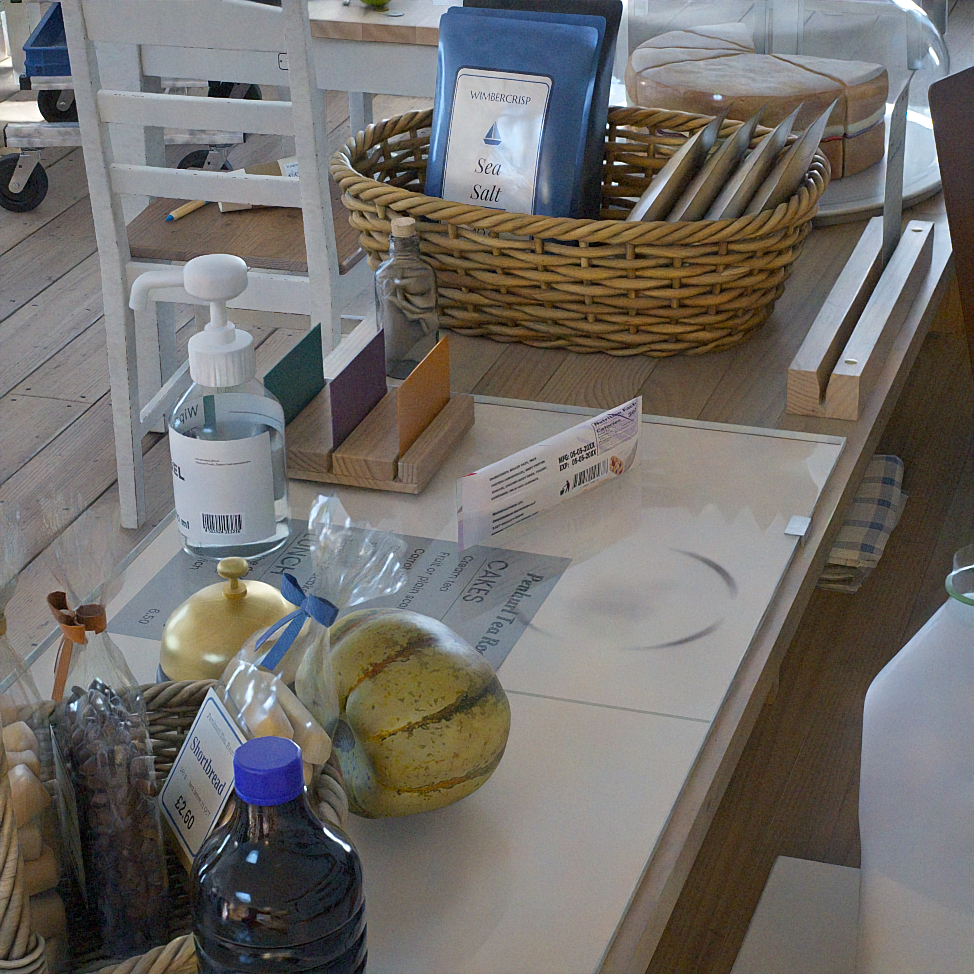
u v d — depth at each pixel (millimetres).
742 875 1369
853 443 1435
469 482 1294
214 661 1143
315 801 1005
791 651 1593
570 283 1525
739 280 1522
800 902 1324
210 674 1145
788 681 1559
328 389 1463
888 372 1528
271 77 3771
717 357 1556
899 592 1662
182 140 5077
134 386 3726
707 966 1295
